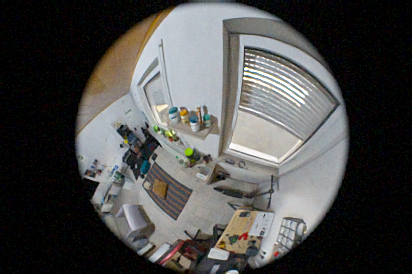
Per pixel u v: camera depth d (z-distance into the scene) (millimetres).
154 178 1359
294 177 336
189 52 155
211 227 601
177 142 1071
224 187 1392
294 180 312
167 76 315
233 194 1143
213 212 927
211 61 196
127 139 1193
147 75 392
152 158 1802
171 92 439
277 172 662
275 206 345
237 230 262
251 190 1228
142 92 712
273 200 470
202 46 121
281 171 597
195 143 889
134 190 788
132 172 1211
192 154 924
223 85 313
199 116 458
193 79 313
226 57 191
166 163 1776
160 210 718
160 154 1970
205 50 142
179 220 657
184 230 455
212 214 885
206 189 1368
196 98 421
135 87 507
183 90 398
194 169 957
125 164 1139
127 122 1173
